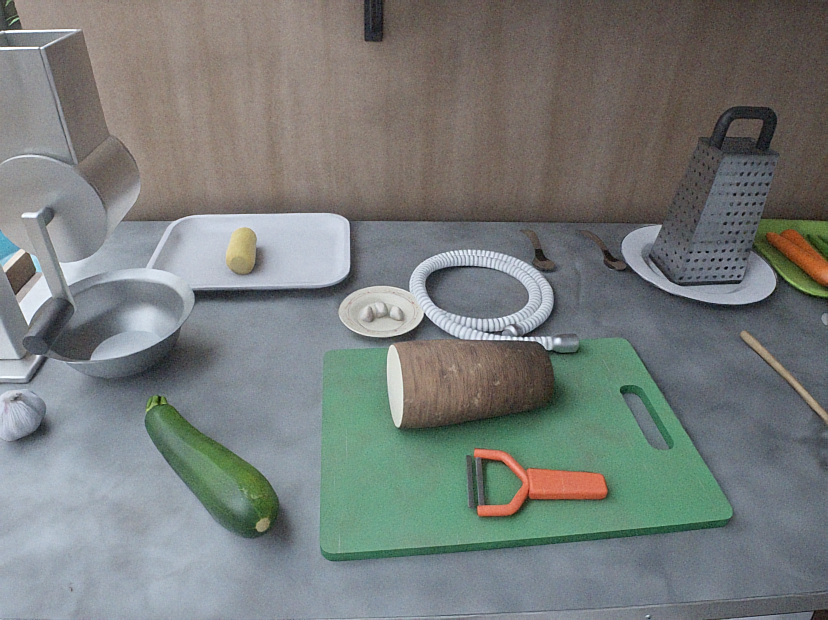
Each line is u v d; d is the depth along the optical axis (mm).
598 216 962
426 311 691
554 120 860
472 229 913
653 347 687
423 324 710
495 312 735
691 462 531
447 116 849
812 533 484
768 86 840
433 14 764
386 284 779
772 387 635
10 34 468
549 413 578
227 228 877
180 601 423
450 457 529
